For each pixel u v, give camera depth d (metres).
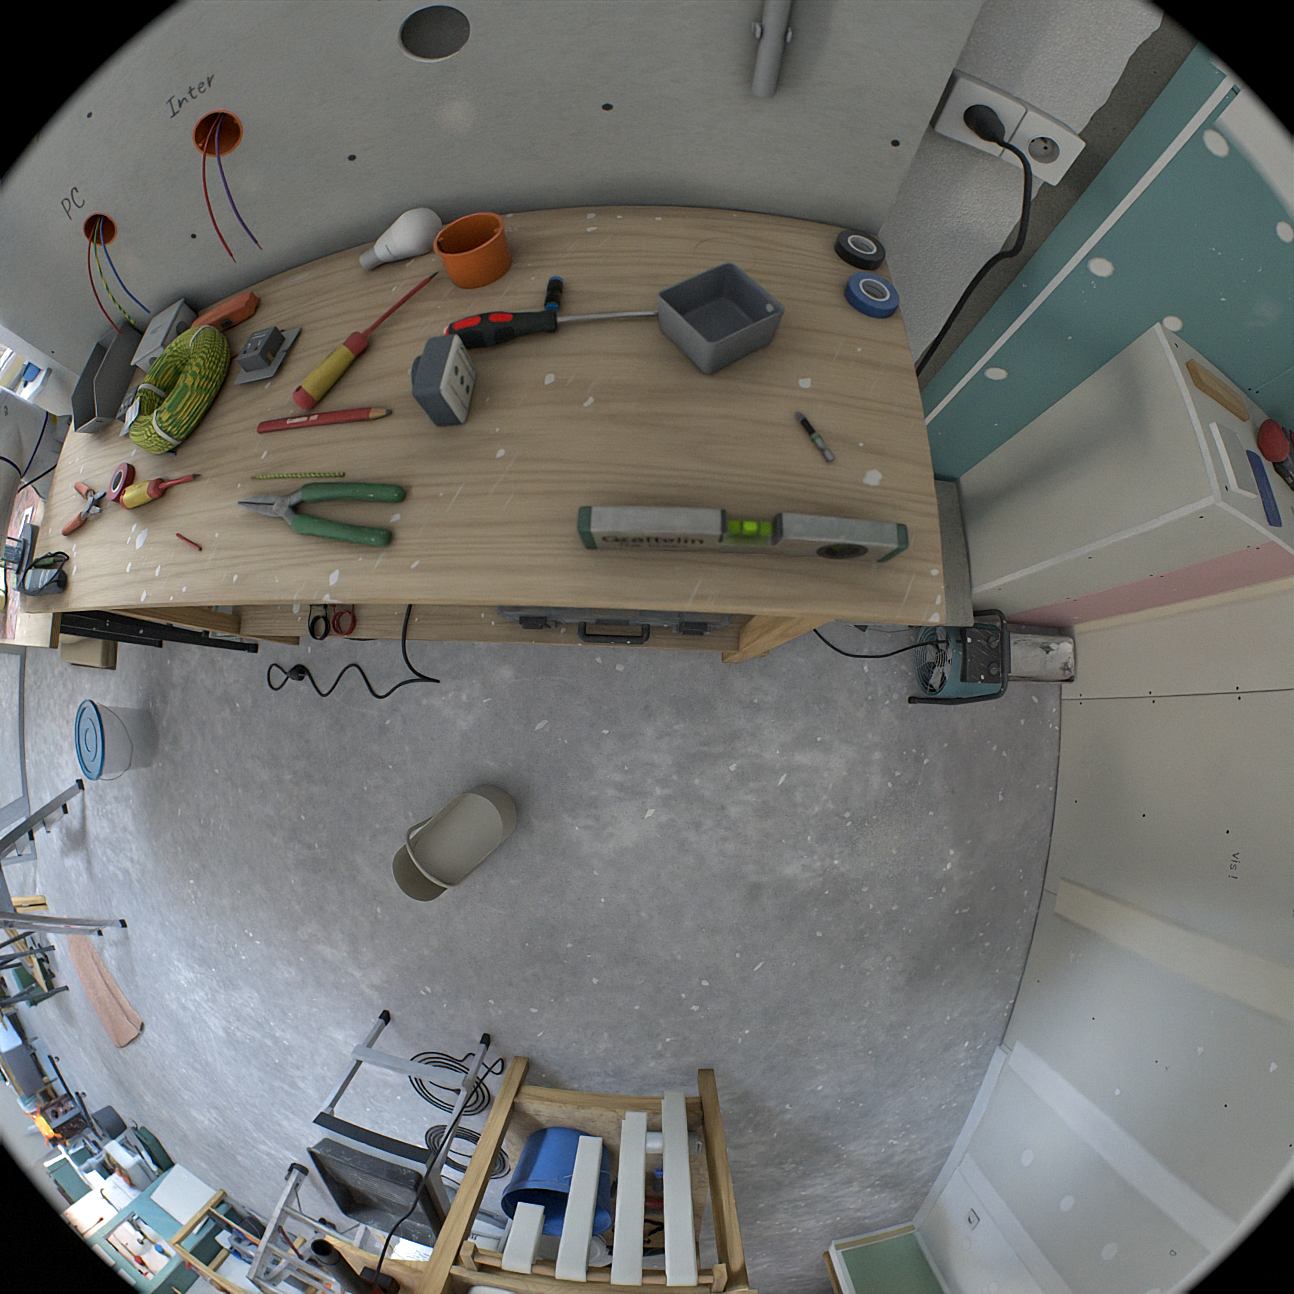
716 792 1.190
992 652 0.976
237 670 1.194
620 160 0.328
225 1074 1.048
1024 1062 0.965
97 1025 0.989
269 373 0.356
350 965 1.130
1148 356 0.379
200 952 1.105
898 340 0.377
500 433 0.363
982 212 0.352
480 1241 0.824
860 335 0.376
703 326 0.371
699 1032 1.135
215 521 0.356
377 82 0.173
